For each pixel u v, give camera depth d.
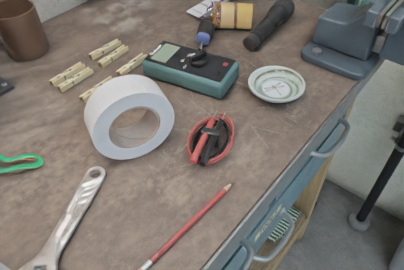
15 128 0.594
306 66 0.689
